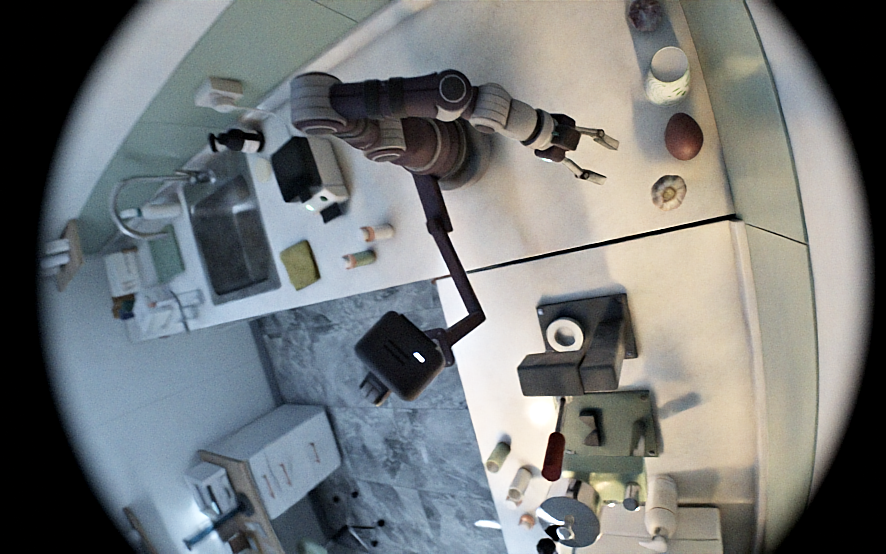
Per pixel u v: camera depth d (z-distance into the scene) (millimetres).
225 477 2093
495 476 920
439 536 2378
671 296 647
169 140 1017
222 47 702
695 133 534
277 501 2143
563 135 410
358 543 2876
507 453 861
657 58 496
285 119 1024
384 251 944
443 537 2361
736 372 615
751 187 439
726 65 404
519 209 752
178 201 1423
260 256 1482
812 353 311
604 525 711
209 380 2477
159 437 2118
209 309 1456
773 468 512
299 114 365
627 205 654
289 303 1177
